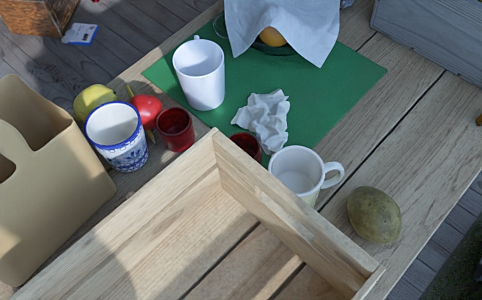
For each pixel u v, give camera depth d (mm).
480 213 1598
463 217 1590
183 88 778
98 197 706
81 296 609
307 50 823
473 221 1581
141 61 891
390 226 630
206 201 722
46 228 644
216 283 654
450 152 762
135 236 625
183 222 705
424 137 779
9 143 515
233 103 827
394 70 858
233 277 658
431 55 856
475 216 1593
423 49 860
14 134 515
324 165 665
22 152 536
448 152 763
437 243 1545
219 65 799
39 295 531
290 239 644
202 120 810
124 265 647
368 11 942
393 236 634
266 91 839
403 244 683
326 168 663
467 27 763
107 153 690
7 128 504
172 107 758
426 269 1501
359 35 907
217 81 760
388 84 841
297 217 563
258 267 664
